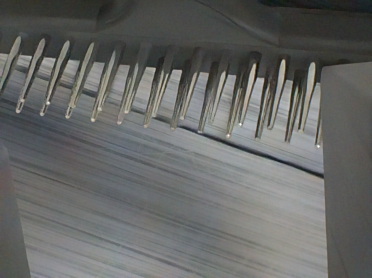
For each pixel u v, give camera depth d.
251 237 0.261
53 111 0.271
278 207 0.268
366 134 0.075
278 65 0.212
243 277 0.255
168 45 0.223
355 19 0.208
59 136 0.267
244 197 0.268
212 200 0.265
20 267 0.072
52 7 0.233
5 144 0.262
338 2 0.212
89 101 0.275
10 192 0.071
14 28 0.236
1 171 0.068
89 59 0.227
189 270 0.253
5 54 0.272
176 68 0.232
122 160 0.266
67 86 0.277
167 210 0.261
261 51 0.215
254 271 0.256
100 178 0.262
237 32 0.210
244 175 0.271
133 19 0.216
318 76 0.218
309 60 0.211
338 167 0.091
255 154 0.276
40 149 0.263
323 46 0.207
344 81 0.083
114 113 0.274
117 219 0.257
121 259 0.251
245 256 0.258
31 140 0.264
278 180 0.273
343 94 0.084
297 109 0.212
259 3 0.212
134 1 0.206
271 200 0.269
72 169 0.262
